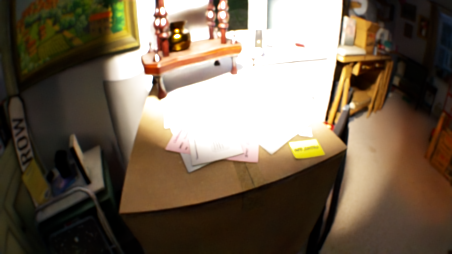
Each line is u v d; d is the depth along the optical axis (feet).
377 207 3.558
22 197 0.899
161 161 1.091
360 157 5.289
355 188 4.271
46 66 1.616
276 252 1.629
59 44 1.700
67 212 1.398
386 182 4.171
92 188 1.782
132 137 2.761
